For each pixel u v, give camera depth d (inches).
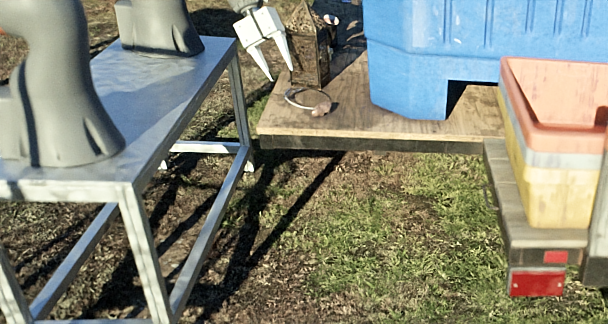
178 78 85.34
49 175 61.44
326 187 113.11
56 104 61.00
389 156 126.06
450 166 123.95
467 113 87.67
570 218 64.15
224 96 139.65
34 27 56.96
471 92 94.71
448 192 115.78
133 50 91.06
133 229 64.82
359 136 78.92
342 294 88.98
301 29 83.83
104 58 88.08
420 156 128.19
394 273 94.06
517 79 76.11
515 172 71.61
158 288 69.04
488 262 98.71
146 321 72.15
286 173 115.68
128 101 77.46
